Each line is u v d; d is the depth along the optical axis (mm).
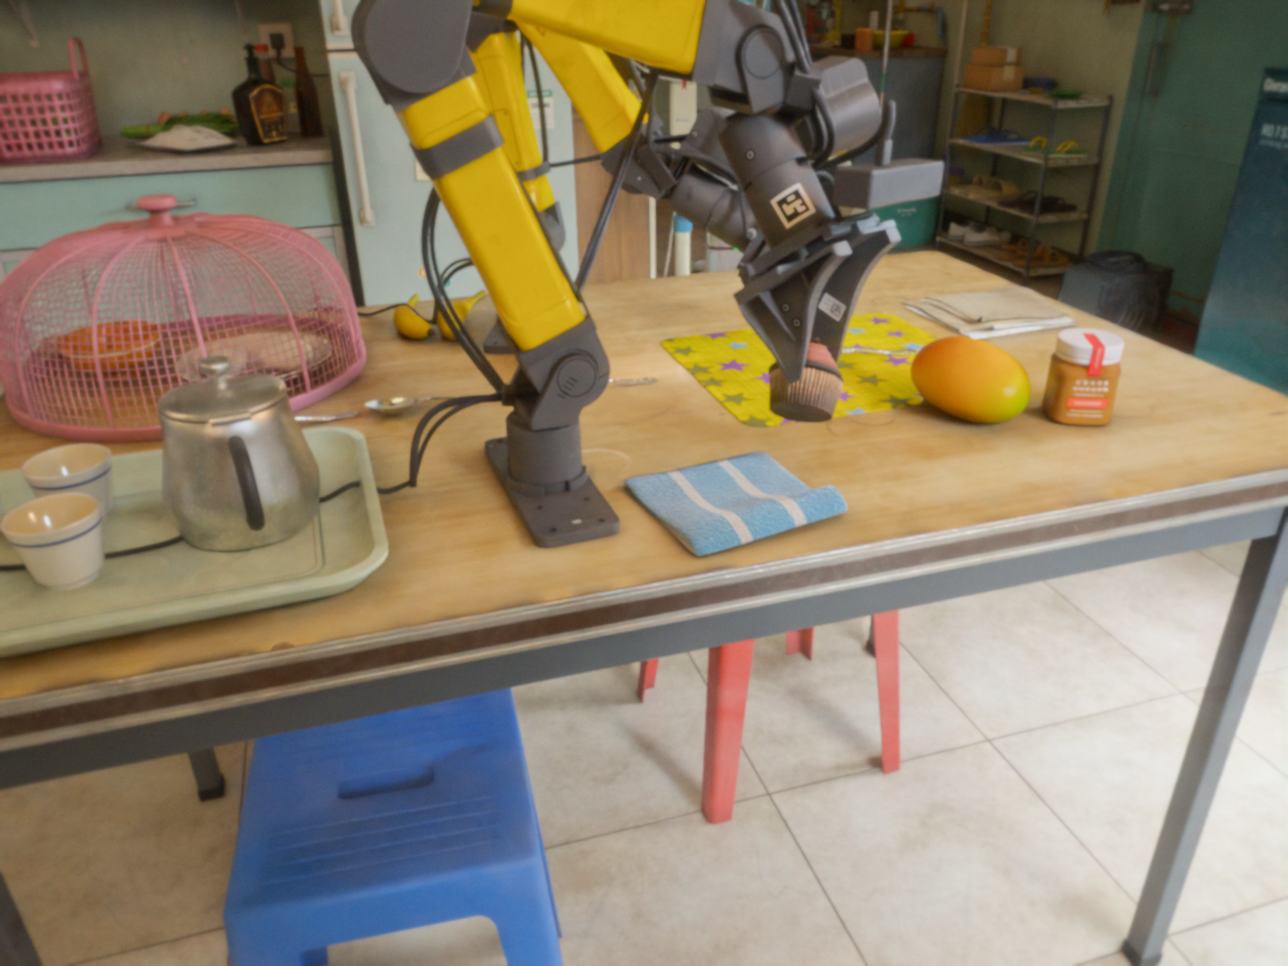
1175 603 1991
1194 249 3512
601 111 1081
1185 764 1127
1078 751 1615
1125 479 849
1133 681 1773
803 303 762
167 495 744
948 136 4732
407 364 1137
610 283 1432
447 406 814
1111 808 1504
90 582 719
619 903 1362
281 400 750
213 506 729
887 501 820
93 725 631
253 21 2612
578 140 3150
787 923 1329
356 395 1053
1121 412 979
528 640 702
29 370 1100
